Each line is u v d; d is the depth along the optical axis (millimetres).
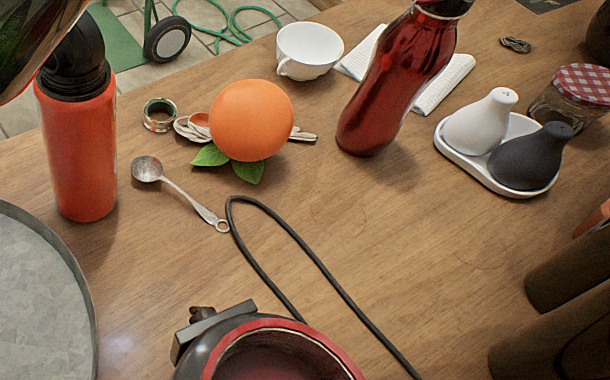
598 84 680
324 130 705
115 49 2059
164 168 649
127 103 714
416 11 533
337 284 562
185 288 553
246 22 2225
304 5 2317
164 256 574
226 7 2280
